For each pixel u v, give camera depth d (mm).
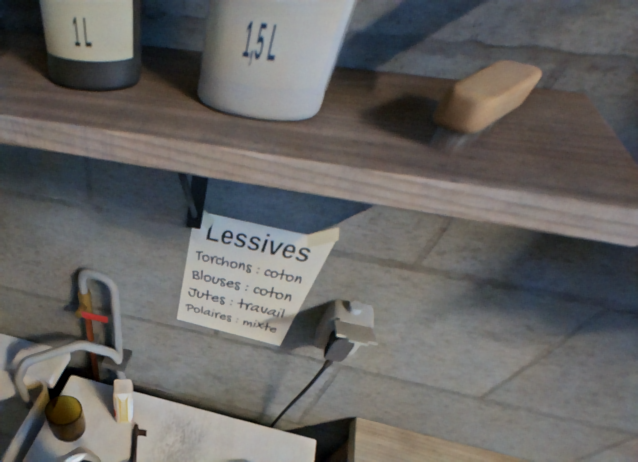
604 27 299
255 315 636
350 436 759
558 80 328
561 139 280
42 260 686
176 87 331
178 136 281
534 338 521
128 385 706
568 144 276
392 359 624
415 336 576
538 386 581
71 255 655
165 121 294
